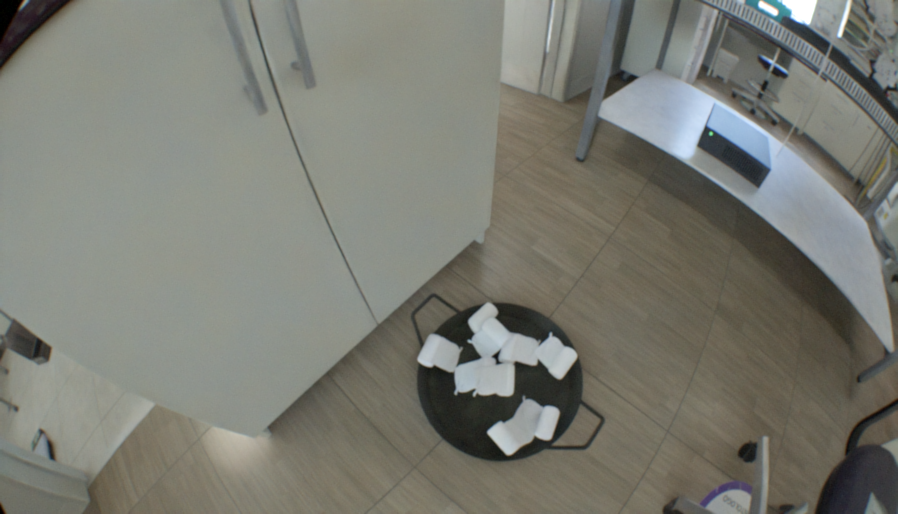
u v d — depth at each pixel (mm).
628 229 1038
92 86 113
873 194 992
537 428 659
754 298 867
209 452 613
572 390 732
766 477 449
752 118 1836
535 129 1386
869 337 692
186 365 358
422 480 626
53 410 520
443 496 606
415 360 792
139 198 213
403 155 504
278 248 412
